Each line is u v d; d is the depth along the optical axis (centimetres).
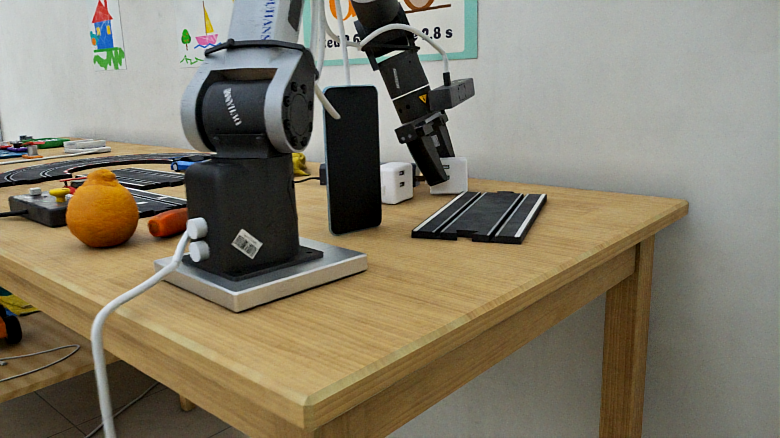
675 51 79.4
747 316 79.5
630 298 79.7
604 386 84.5
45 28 210.9
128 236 65.7
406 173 83.8
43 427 164.9
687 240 82.7
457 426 117.0
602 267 70.6
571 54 88.7
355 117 65.9
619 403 83.5
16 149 155.8
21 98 238.3
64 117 214.1
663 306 86.5
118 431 161.9
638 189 85.8
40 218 76.6
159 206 81.9
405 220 73.1
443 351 41.8
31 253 63.8
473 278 51.7
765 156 74.8
